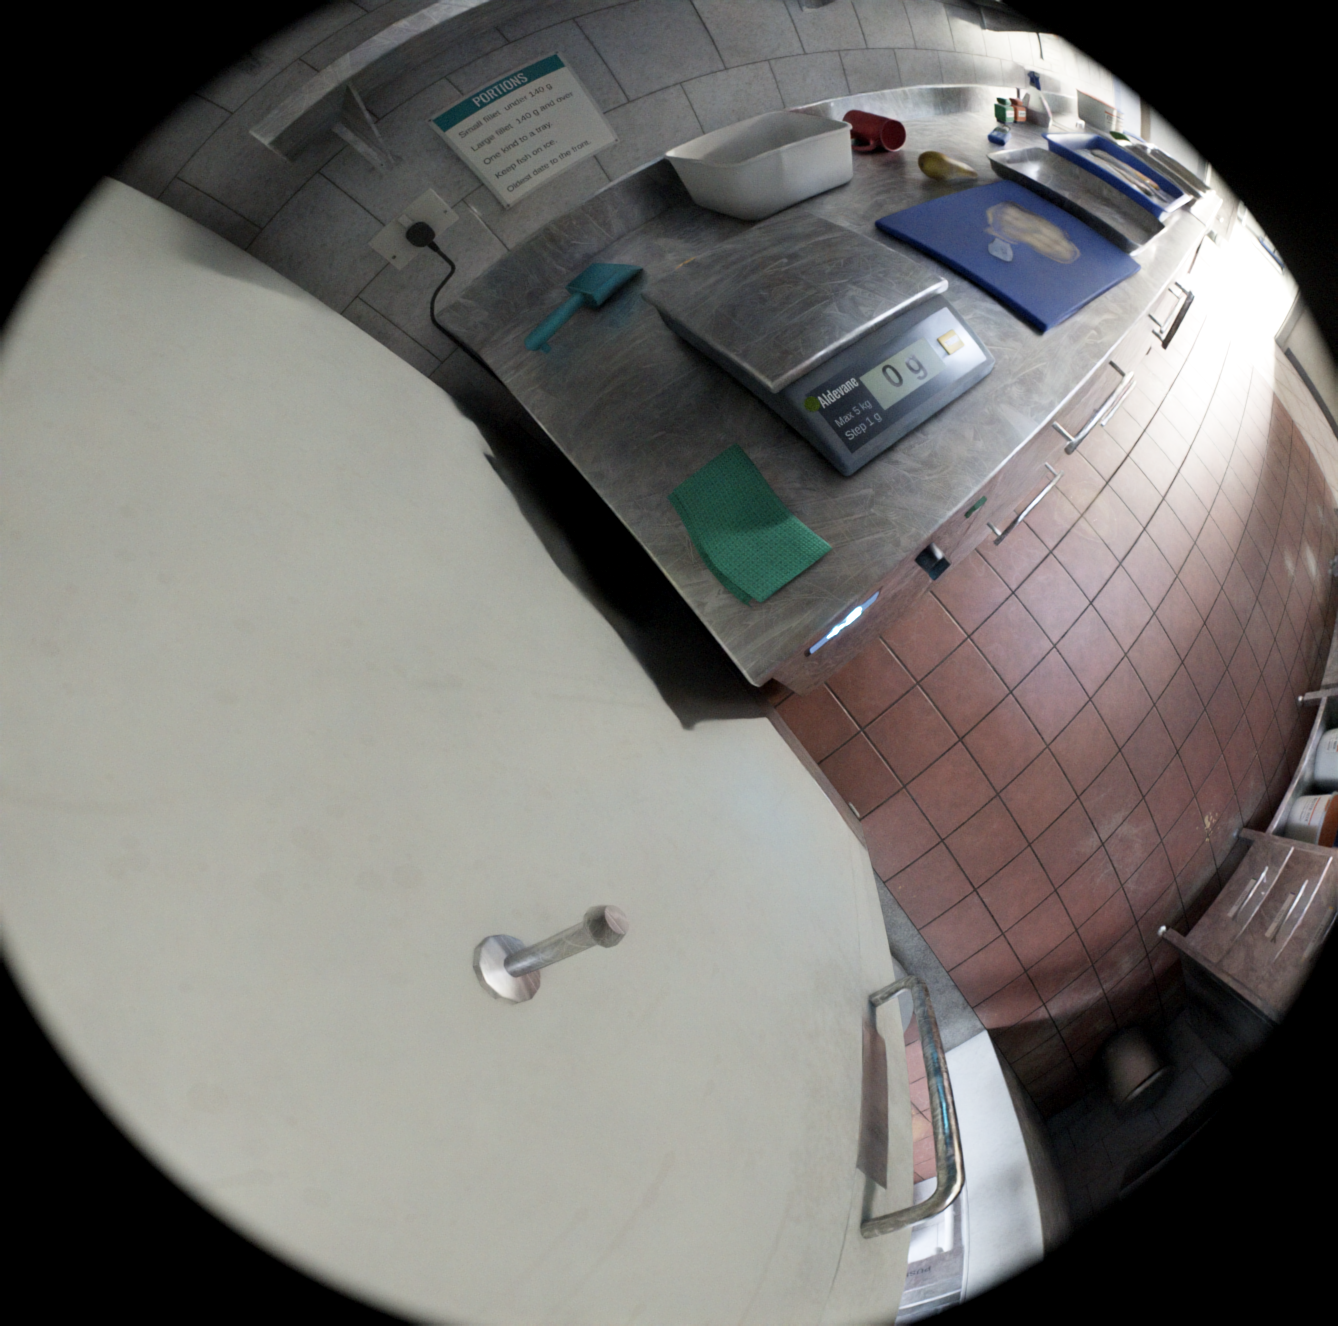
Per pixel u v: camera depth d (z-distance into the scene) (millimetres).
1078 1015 657
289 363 206
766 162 352
